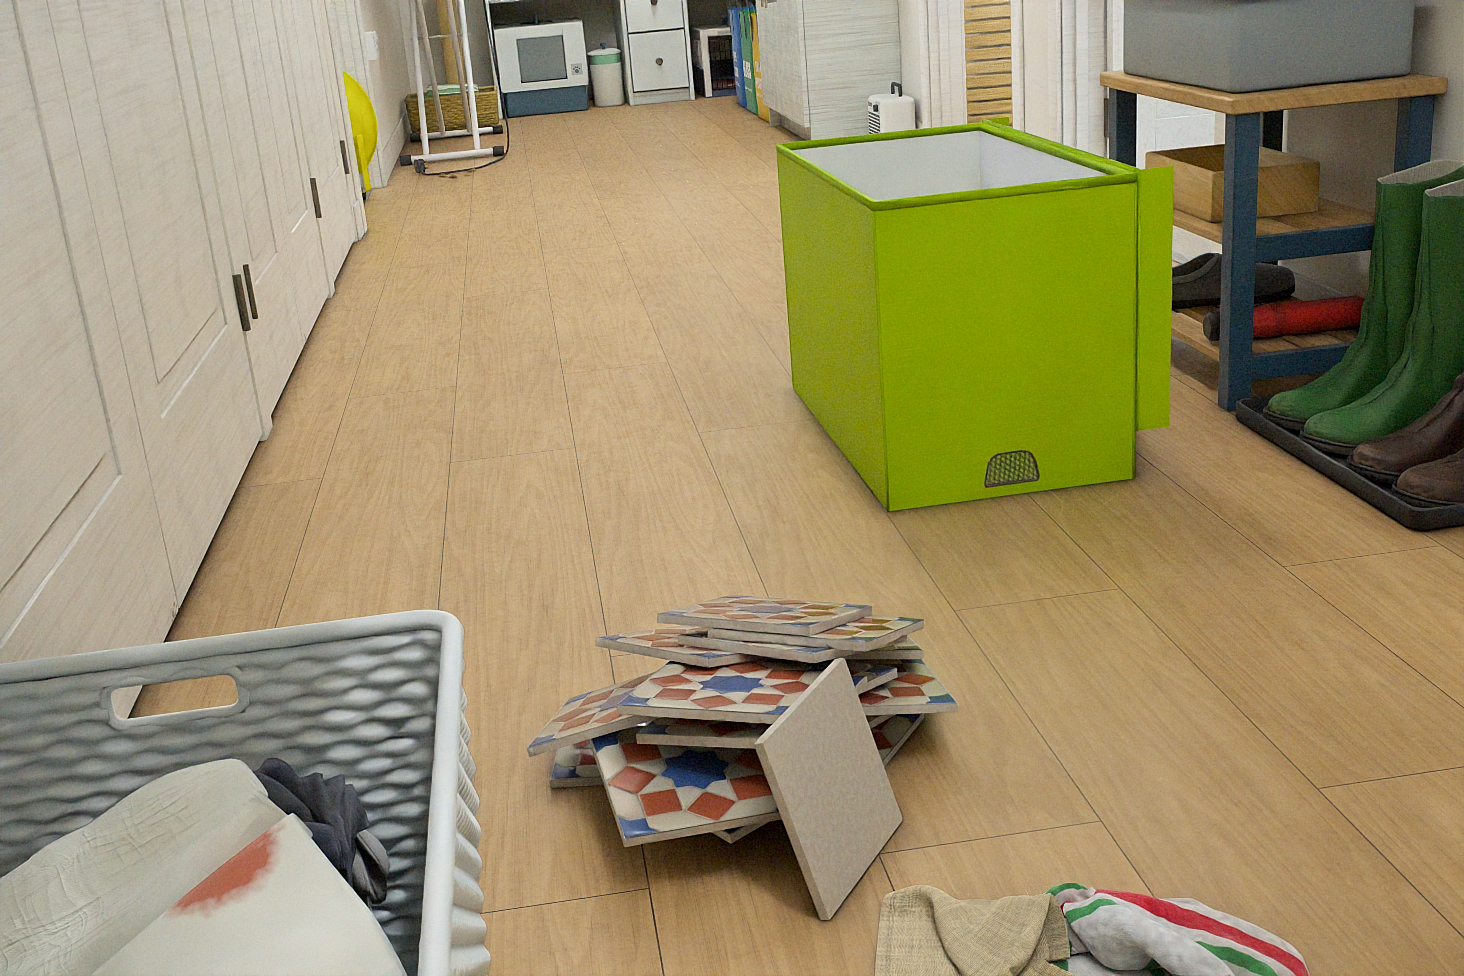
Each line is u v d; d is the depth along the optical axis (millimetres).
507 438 2466
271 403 2679
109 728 998
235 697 1667
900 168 2502
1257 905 1182
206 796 873
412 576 1950
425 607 1854
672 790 1287
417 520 2142
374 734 1017
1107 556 1830
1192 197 2413
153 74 2099
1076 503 1999
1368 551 1782
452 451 2425
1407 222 2100
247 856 783
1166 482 2043
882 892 1238
